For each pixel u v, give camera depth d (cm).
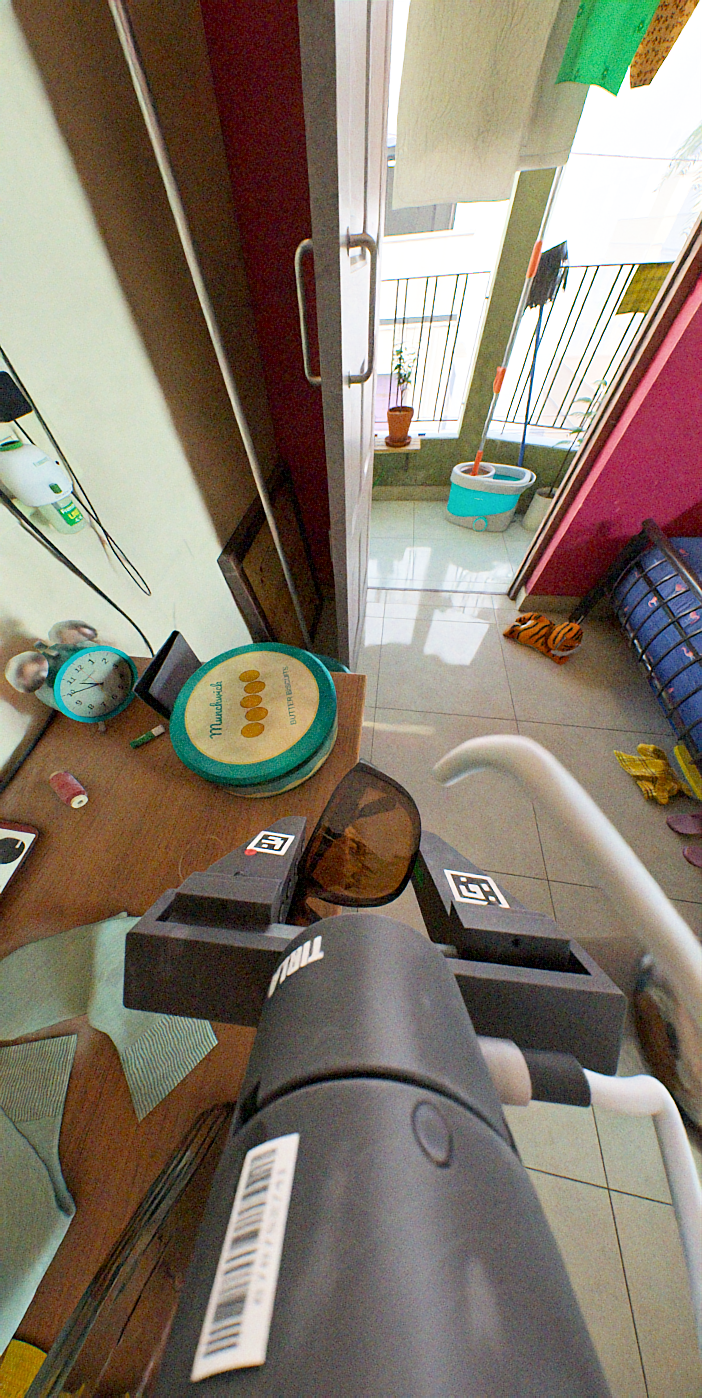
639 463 103.8
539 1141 67.9
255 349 91.3
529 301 149.0
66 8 35.7
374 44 42.9
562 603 153.2
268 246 77.7
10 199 33.0
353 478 71.4
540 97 96.2
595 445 107.3
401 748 121.9
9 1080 23.0
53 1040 24.1
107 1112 22.0
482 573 180.1
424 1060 5.3
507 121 96.8
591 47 85.6
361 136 42.8
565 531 125.6
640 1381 52.9
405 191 109.5
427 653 148.4
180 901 10.1
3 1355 17.0
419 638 154.1
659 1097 7.0
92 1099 22.4
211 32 57.5
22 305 35.2
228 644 93.3
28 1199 19.7
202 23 56.8
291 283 82.2
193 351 64.8
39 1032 24.6
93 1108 22.2
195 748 30.7
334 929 8.2
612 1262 59.3
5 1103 22.4
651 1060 41.9
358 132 40.8
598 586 135.6
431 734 124.5
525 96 92.9
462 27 86.4
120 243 46.1
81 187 39.8
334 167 31.6
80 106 38.5
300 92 61.2
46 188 36.1
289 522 123.7
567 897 92.2
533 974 8.8
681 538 111.8
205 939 9.0
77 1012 24.9
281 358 94.8
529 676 137.5
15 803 35.4
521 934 9.5
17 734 39.4
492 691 134.2
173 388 60.2
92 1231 19.3
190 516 69.5
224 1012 9.0
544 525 135.1
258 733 31.3
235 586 88.4
